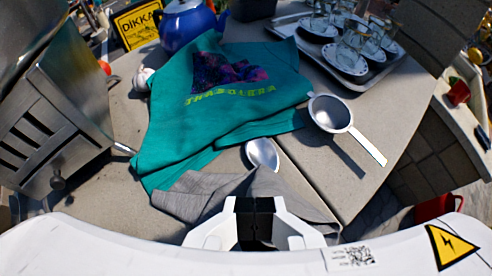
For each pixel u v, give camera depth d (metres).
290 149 0.246
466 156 0.376
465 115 0.398
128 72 0.346
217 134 0.228
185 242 0.056
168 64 0.289
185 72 0.304
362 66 0.315
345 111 0.249
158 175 0.225
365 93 0.300
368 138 0.252
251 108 0.240
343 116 0.251
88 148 0.176
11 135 0.087
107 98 0.246
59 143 0.145
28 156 0.116
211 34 0.283
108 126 0.208
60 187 0.152
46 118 0.115
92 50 1.848
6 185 0.100
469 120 0.385
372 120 0.269
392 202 0.845
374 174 0.223
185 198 0.206
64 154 0.153
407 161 0.703
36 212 0.185
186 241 0.057
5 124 0.076
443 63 0.358
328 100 0.261
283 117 0.266
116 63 0.372
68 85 0.130
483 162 0.293
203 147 0.244
